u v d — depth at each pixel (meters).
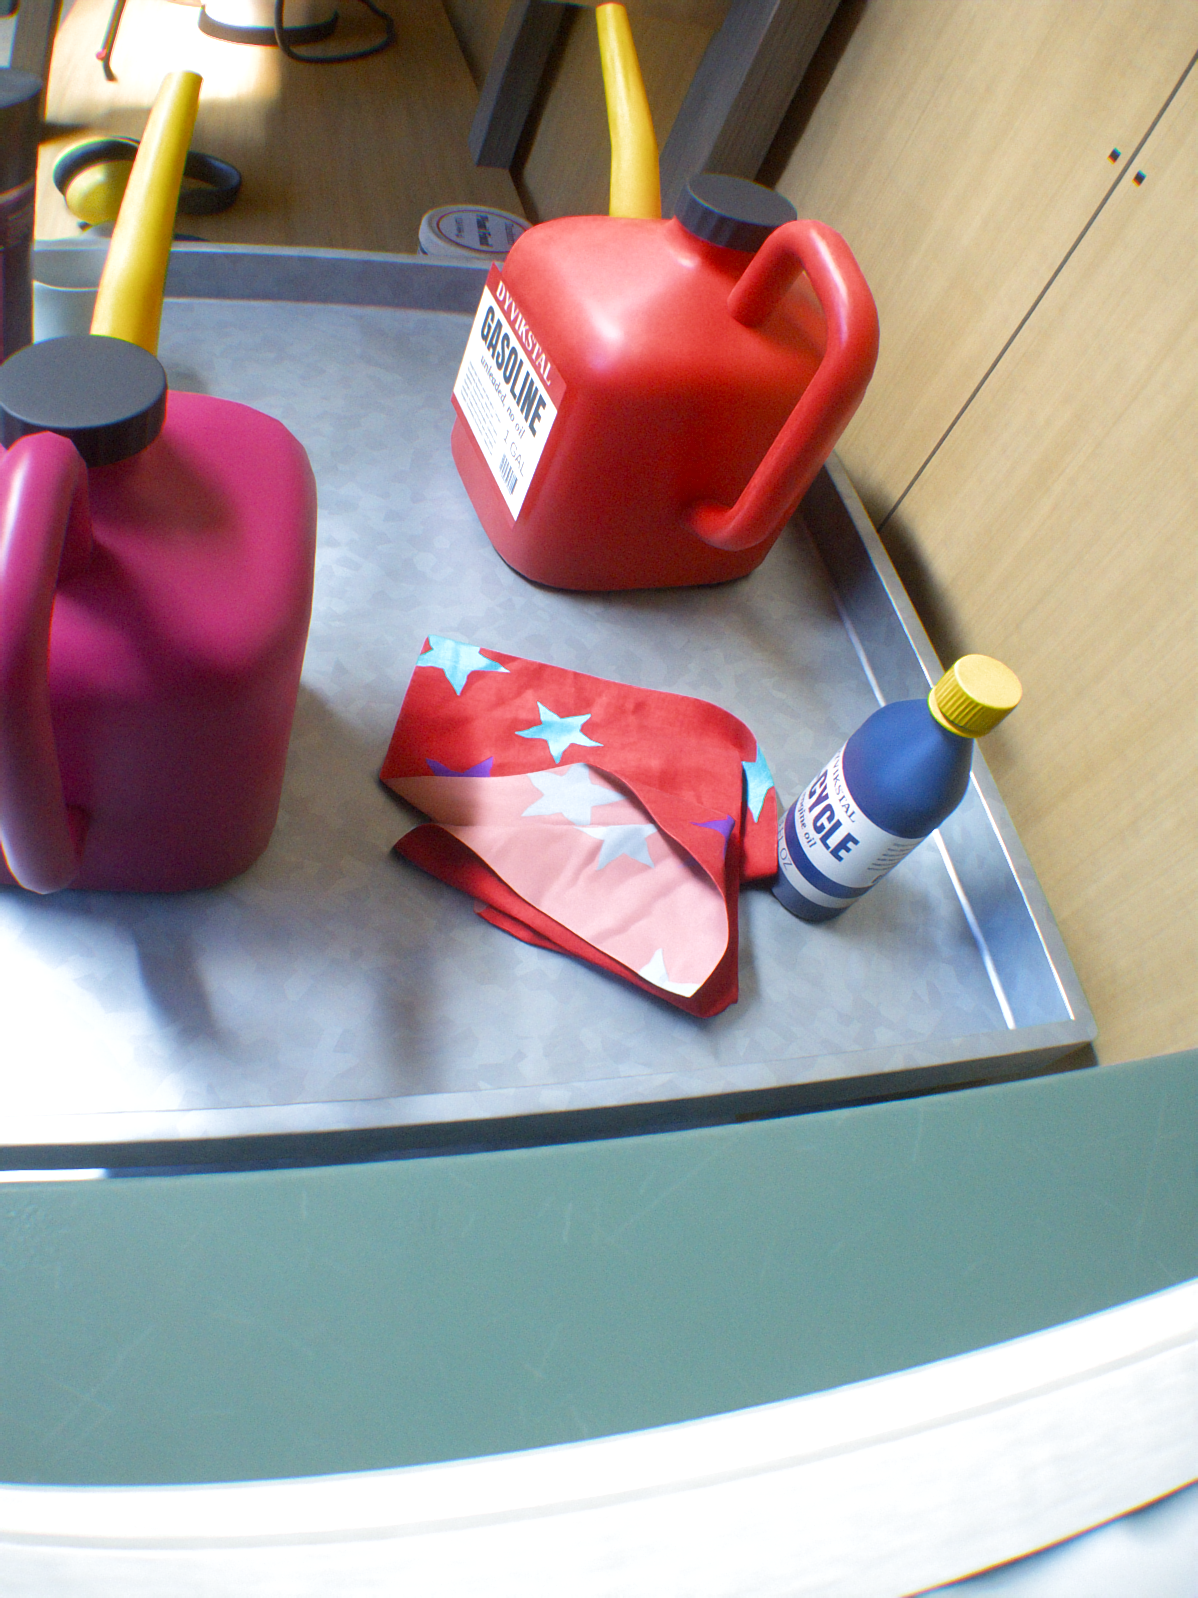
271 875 0.499
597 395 0.521
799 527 0.715
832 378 0.469
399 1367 0.139
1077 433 0.551
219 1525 0.105
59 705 0.358
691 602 0.654
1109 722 0.545
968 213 0.609
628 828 0.527
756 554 0.651
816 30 0.678
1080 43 0.494
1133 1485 0.112
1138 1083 0.191
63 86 1.277
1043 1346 0.140
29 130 0.422
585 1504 0.108
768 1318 0.154
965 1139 0.177
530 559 0.615
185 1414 0.128
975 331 0.617
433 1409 0.136
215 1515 0.106
